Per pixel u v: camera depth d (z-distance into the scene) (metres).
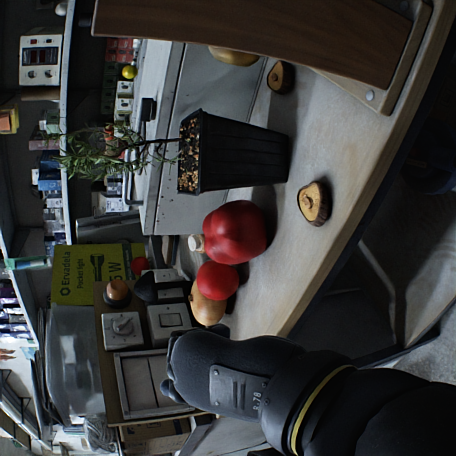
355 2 0.160
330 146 0.306
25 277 2.303
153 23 0.145
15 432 4.074
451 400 0.104
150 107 0.437
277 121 0.395
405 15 0.182
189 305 0.775
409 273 0.825
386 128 0.238
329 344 0.899
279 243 0.402
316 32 0.171
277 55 0.176
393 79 0.208
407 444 0.097
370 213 0.327
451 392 0.110
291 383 0.151
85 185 2.038
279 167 0.372
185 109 0.427
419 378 0.134
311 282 0.347
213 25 0.155
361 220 0.331
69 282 0.985
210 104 0.432
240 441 0.988
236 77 0.415
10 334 2.280
